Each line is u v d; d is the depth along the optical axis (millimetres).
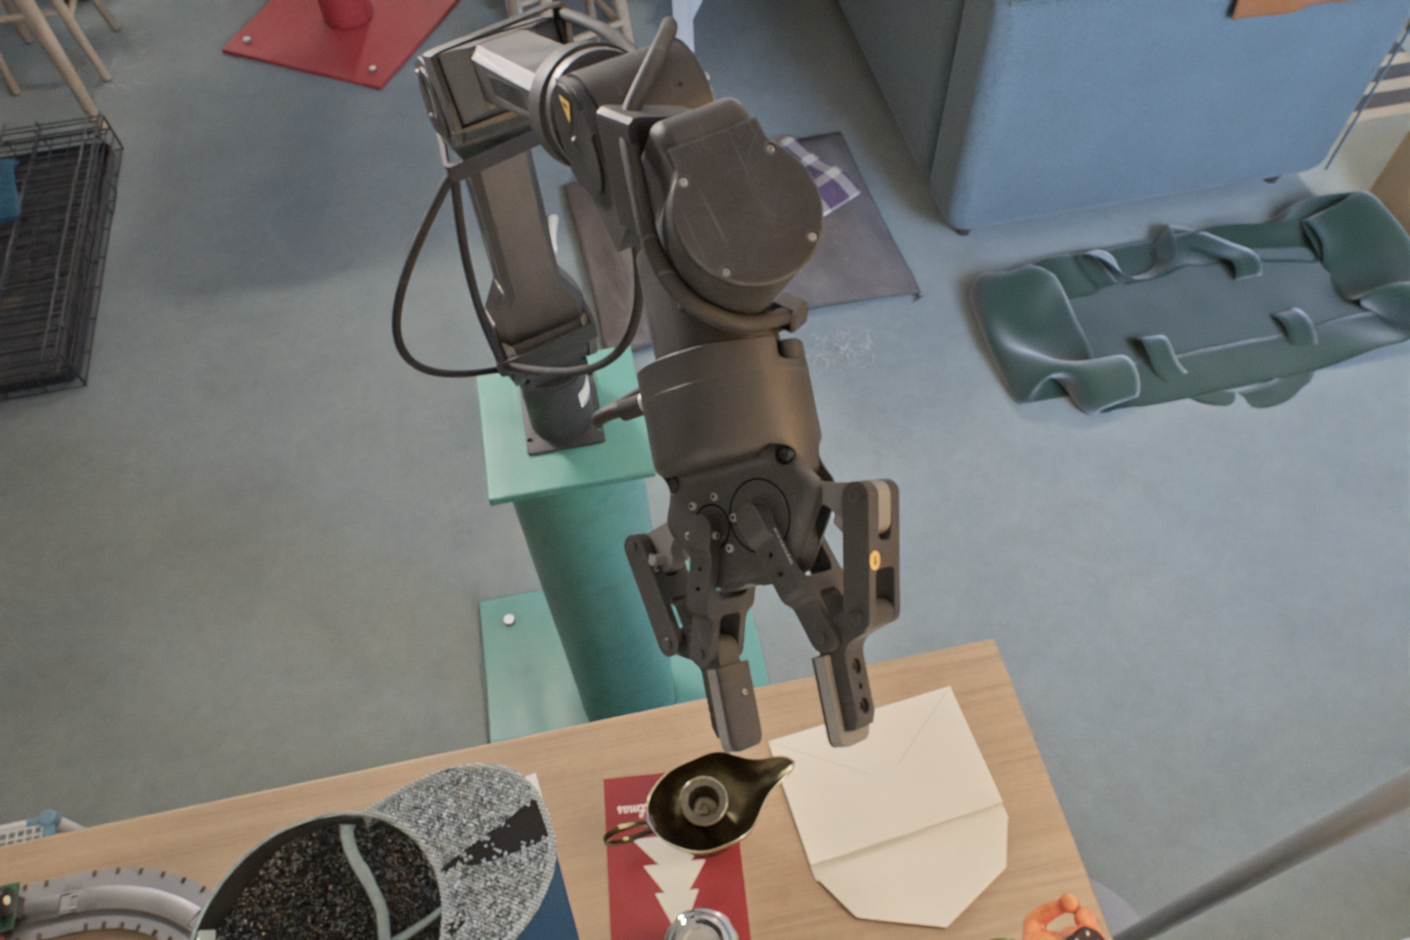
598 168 436
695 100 436
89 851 822
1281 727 1637
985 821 812
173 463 1987
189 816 835
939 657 889
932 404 2007
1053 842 802
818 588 419
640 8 2759
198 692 1728
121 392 2087
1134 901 1504
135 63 2694
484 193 774
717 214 375
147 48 2728
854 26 2515
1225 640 1721
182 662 1758
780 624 1762
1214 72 1942
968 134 1976
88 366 2113
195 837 825
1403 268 2081
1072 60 1852
